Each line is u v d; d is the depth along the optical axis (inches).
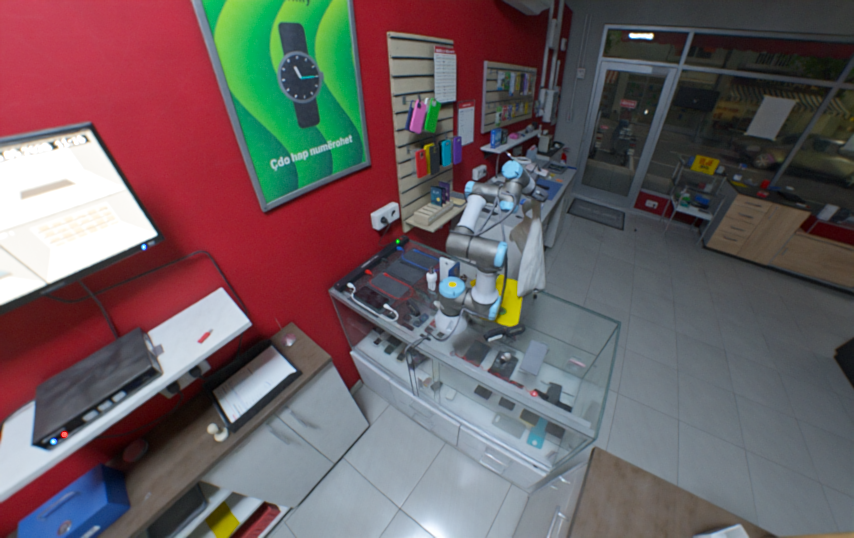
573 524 20.79
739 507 41.33
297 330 43.43
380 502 48.28
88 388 18.10
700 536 17.86
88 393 17.75
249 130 28.95
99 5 15.08
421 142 57.13
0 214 12.64
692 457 50.50
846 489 39.90
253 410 30.71
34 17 12.80
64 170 14.64
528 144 121.71
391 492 49.94
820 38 73.73
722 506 42.03
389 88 45.14
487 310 35.70
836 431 49.19
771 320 81.27
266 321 40.45
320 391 40.97
